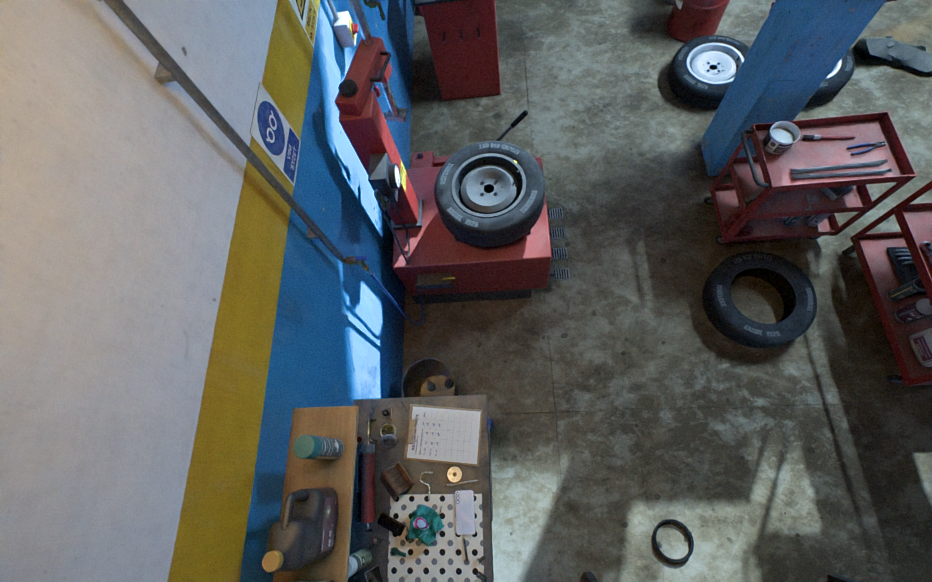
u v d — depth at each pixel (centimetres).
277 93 153.3
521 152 241.4
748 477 249.5
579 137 343.5
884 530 233.3
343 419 147.1
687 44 340.0
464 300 305.4
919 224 241.7
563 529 252.2
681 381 271.8
